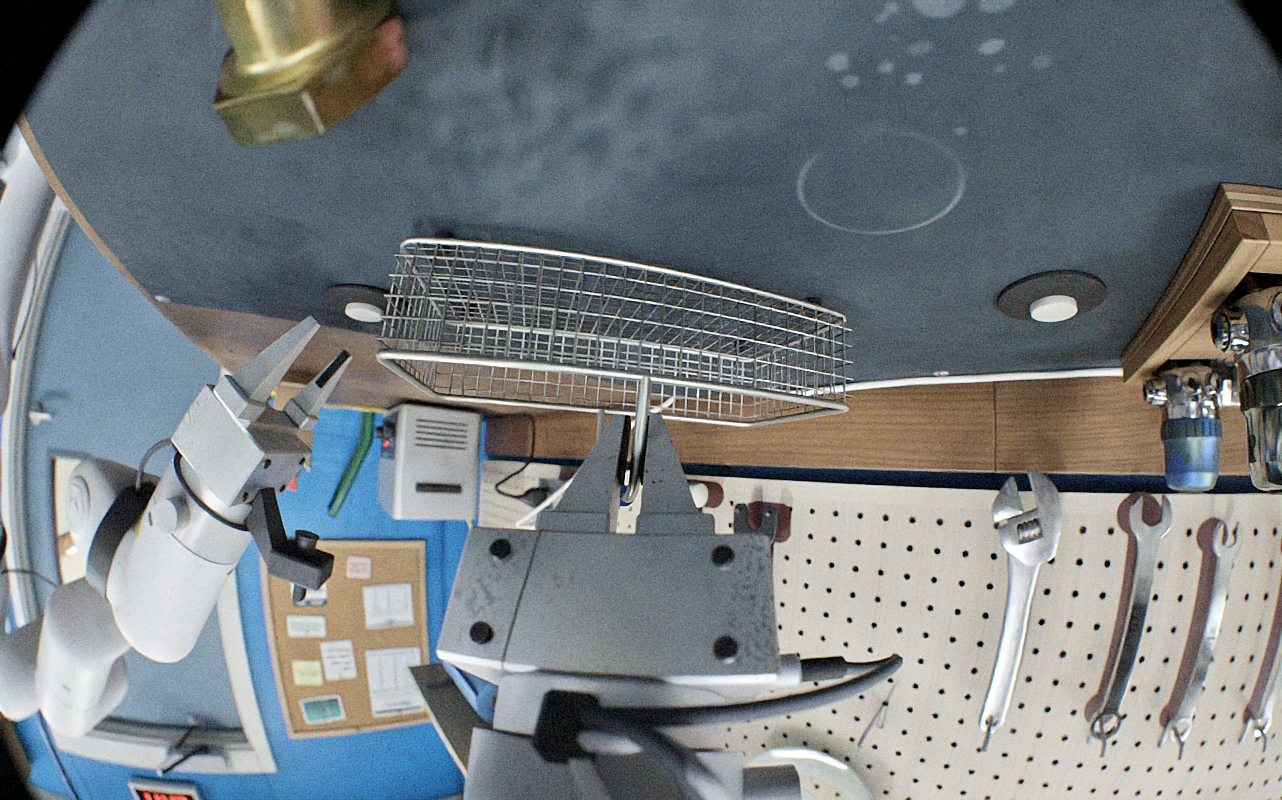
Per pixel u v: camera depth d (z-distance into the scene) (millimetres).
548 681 86
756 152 104
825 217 132
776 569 425
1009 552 236
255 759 734
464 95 79
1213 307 65
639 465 164
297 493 1008
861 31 56
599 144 104
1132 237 82
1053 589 234
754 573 105
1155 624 161
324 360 379
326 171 96
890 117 79
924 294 178
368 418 915
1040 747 208
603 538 113
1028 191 88
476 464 756
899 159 94
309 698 945
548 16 59
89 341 444
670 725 71
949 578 300
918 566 322
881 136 87
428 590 1314
